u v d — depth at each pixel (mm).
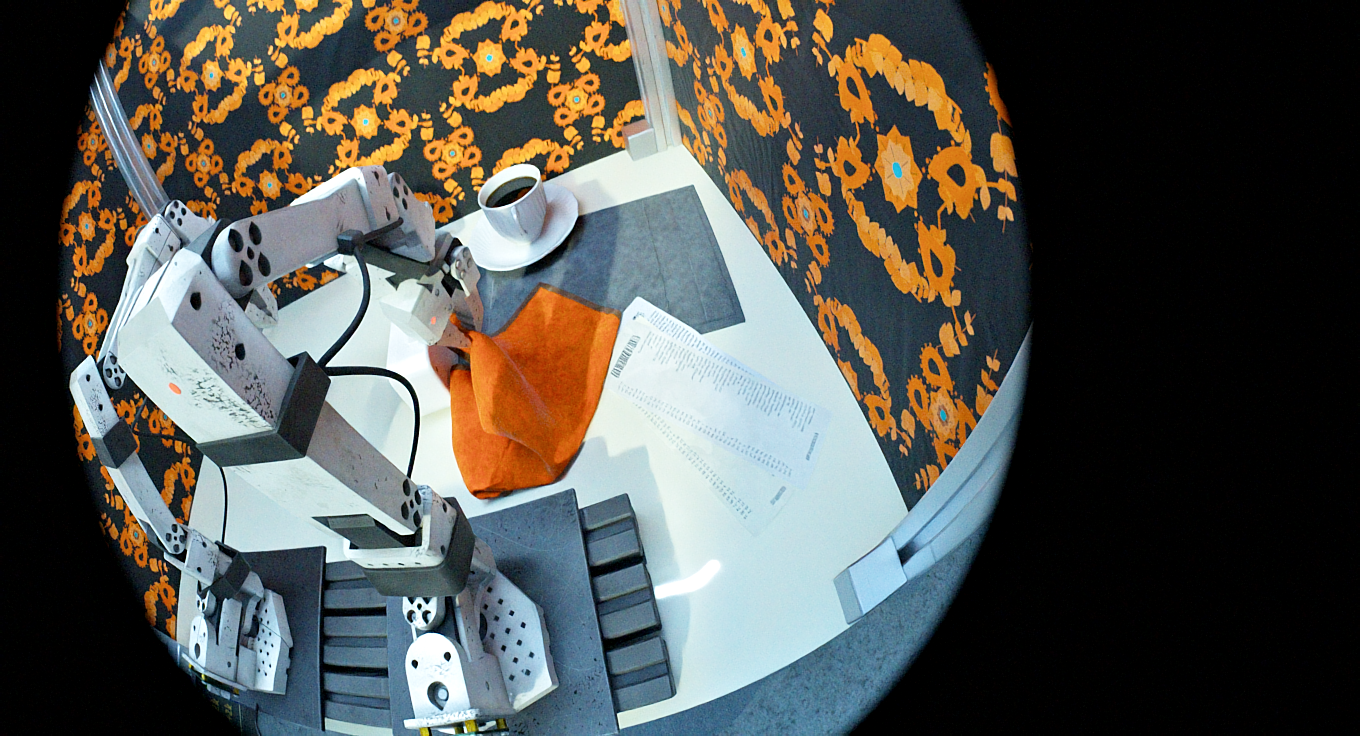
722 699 726
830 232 281
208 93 457
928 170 152
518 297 501
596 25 521
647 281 451
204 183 534
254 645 242
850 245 256
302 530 387
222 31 414
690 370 371
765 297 391
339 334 585
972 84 98
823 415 297
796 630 207
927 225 165
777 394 325
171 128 464
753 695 701
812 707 603
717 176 502
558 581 252
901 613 632
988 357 125
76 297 313
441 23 491
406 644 245
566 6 502
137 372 94
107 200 398
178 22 376
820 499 258
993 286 116
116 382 185
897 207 190
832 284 298
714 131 461
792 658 195
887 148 184
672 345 391
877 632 641
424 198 634
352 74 505
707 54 398
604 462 347
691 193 518
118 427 174
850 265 263
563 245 534
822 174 268
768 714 648
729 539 270
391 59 506
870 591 175
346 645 262
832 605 205
